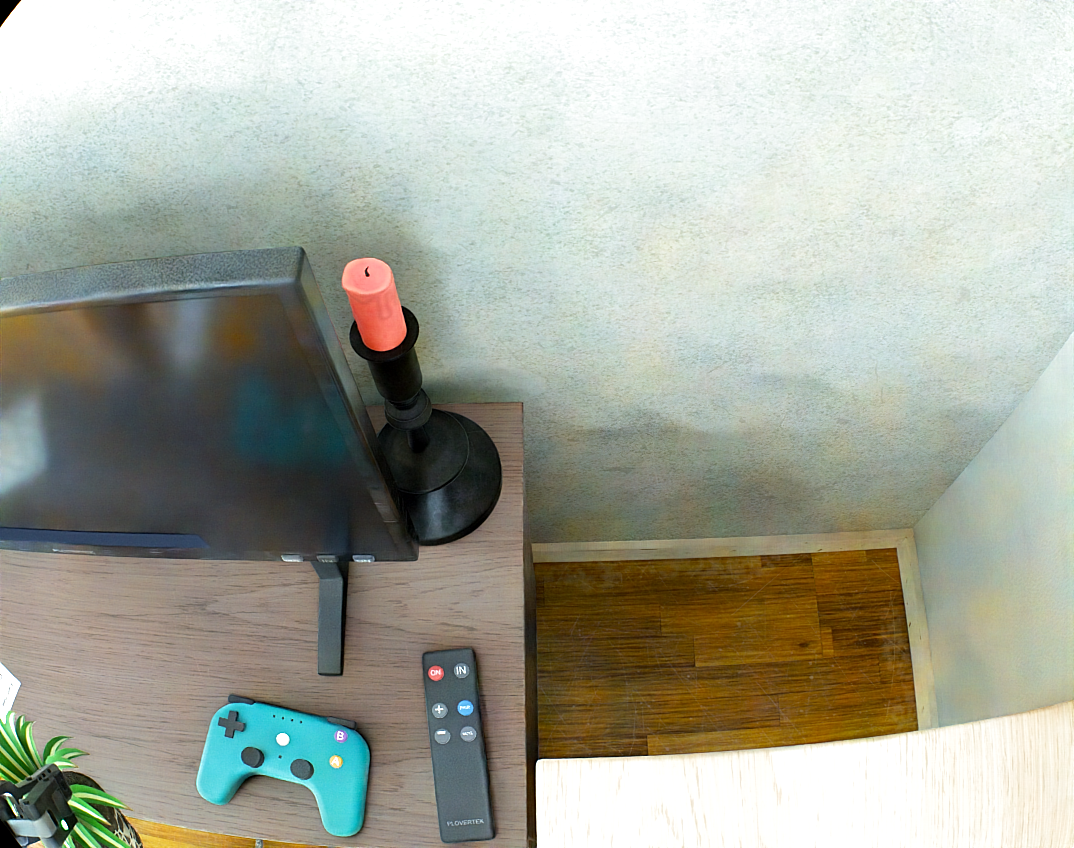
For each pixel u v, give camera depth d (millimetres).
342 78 541
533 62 537
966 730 496
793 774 491
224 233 673
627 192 649
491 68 540
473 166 621
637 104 570
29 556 788
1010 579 962
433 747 696
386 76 542
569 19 506
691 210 667
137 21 472
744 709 1221
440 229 682
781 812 480
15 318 400
